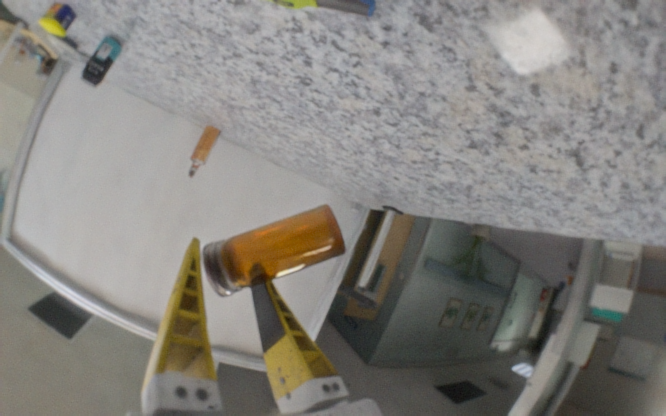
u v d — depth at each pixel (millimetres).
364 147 436
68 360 774
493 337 4523
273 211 973
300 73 278
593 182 186
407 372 3222
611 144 126
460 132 259
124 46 319
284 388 100
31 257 486
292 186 1002
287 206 1001
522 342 5657
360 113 322
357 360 3215
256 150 860
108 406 724
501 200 380
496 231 3408
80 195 641
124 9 200
